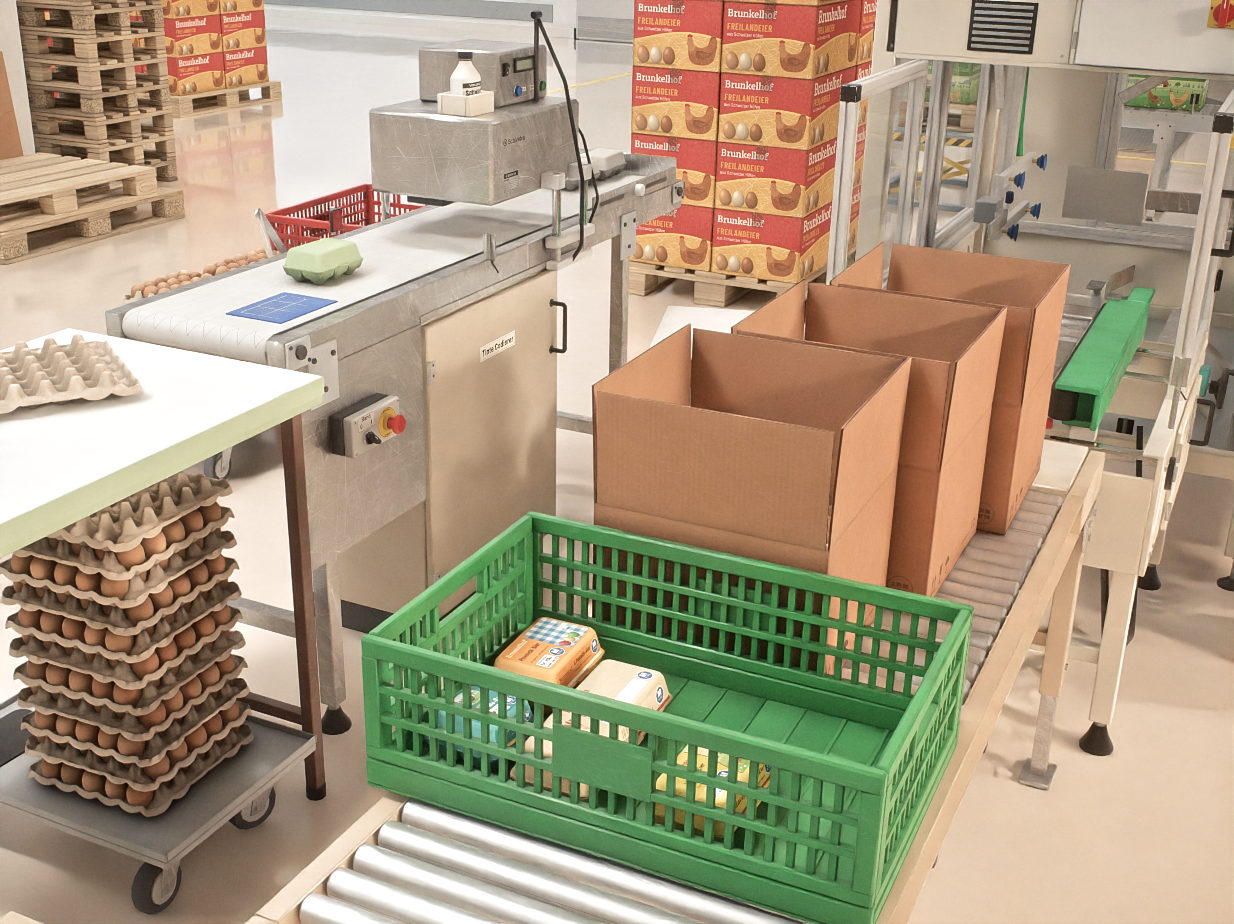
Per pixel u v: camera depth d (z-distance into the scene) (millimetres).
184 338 2713
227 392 2439
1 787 2553
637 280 6269
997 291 2579
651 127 6013
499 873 1546
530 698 1522
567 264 3509
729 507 1809
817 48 5638
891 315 2314
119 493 2126
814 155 5849
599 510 1897
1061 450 2747
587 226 3567
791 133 5758
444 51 3346
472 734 1656
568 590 1935
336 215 3384
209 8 10772
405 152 3283
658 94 5951
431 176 3274
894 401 1937
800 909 1461
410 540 3247
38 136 8019
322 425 2763
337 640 2954
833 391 2041
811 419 2072
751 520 1802
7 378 2334
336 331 2756
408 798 1672
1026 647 2186
